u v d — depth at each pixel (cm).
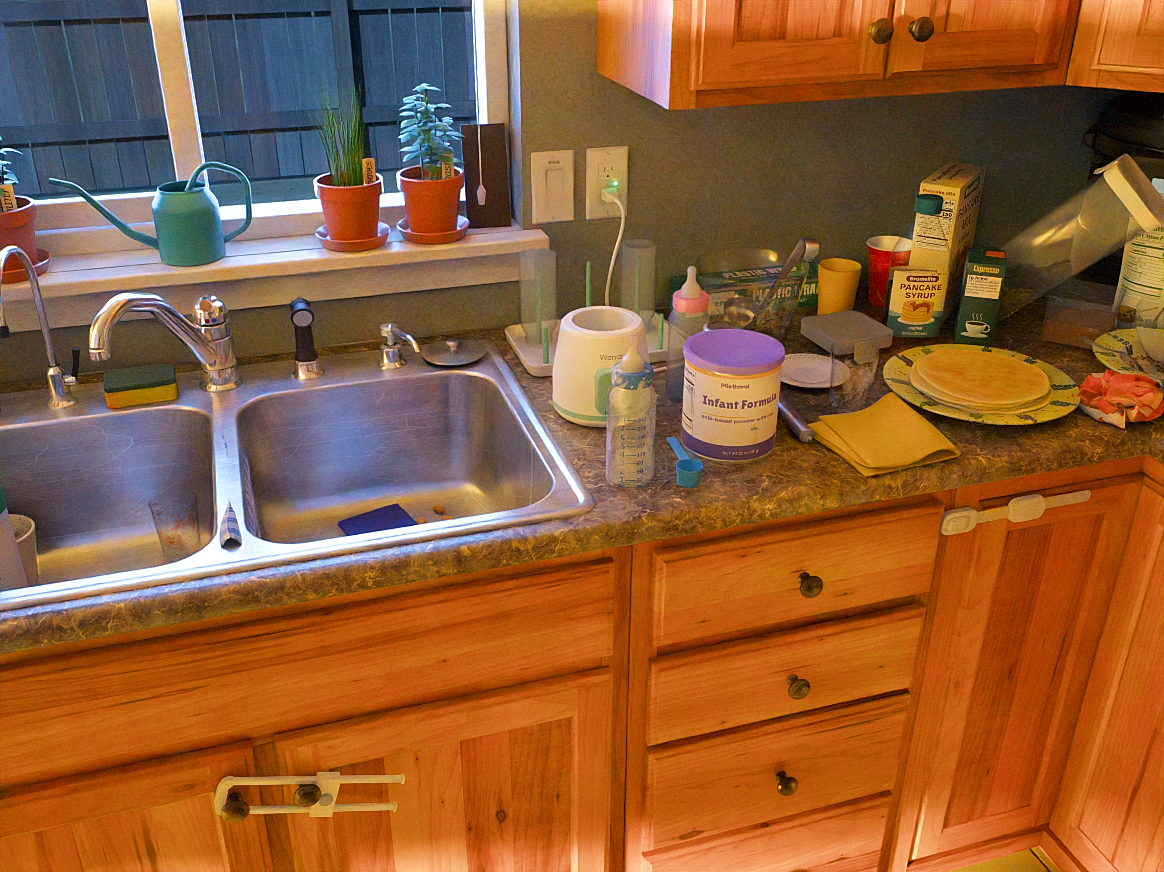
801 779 159.4
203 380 159.6
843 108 183.9
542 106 168.4
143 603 115.2
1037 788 182.1
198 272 159.0
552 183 173.5
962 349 168.9
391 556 122.5
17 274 152.5
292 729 130.6
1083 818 178.6
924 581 148.9
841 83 148.4
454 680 132.2
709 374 136.8
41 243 162.3
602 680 139.8
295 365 163.4
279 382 162.3
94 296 159.7
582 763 144.7
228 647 120.7
